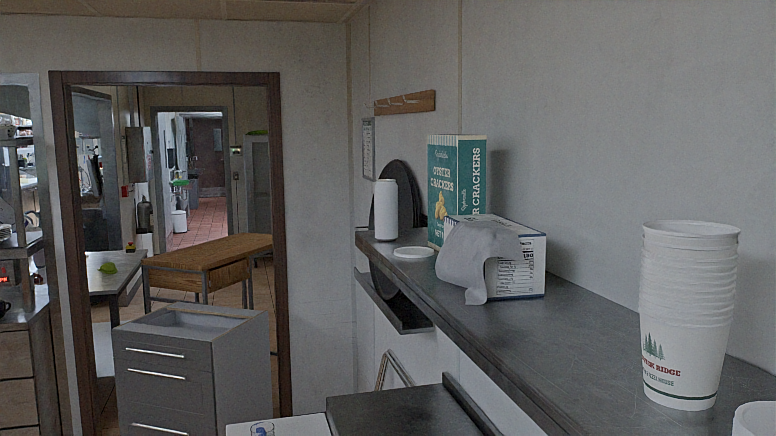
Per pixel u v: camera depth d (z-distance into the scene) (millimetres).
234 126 8200
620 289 1049
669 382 653
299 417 1842
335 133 3396
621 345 847
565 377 742
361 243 1714
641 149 976
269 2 2744
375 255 1534
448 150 1390
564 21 1183
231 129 8230
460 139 1337
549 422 682
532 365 781
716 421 627
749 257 776
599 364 781
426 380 2222
